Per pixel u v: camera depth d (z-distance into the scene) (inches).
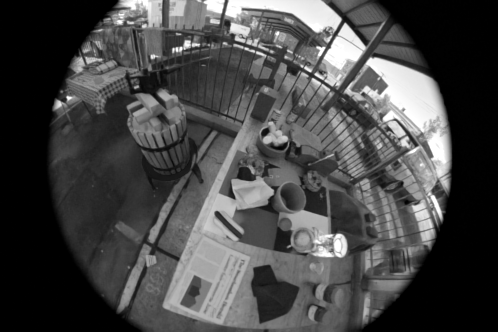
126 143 47.63
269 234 19.53
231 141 69.95
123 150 45.24
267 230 19.86
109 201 32.10
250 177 20.72
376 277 31.12
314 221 23.38
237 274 14.25
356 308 27.77
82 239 19.55
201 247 15.15
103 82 28.64
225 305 11.03
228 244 16.85
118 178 38.22
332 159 26.88
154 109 18.74
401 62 102.85
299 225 21.98
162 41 33.92
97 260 19.15
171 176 36.54
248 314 10.96
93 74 29.43
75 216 21.67
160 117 25.78
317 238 18.15
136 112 18.83
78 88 24.80
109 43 30.36
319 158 28.57
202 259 14.20
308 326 24.92
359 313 24.96
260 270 15.59
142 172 44.09
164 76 19.56
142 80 16.31
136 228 32.15
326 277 16.58
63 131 31.91
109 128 47.46
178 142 26.37
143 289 21.61
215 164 58.62
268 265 16.29
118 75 33.51
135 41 33.07
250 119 36.12
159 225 36.27
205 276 12.89
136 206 36.23
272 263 16.70
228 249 16.13
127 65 41.20
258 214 21.12
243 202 19.19
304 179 28.45
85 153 35.12
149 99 18.70
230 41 36.02
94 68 27.34
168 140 25.67
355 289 35.64
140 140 22.35
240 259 15.71
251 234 18.74
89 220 24.45
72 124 36.82
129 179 40.20
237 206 20.44
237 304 11.67
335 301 10.29
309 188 27.23
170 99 20.46
